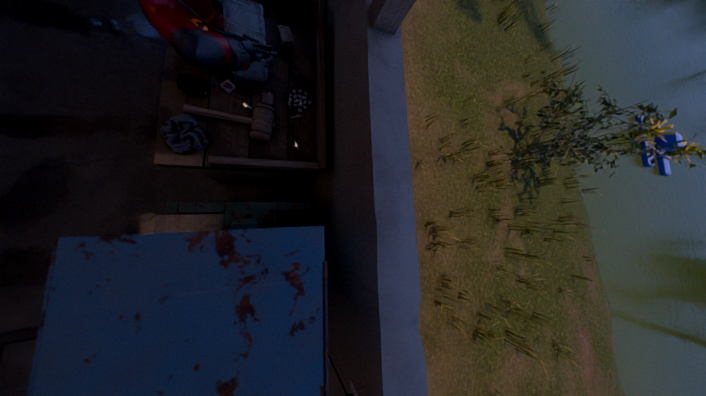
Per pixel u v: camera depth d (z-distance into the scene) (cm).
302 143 98.2
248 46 66.5
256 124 83.9
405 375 54.0
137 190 132.8
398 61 69.6
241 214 82.3
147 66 144.6
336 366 87.6
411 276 59.0
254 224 66.9
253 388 31.6
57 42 129.6
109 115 133.3
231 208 81.4
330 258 100.6
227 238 33.3
